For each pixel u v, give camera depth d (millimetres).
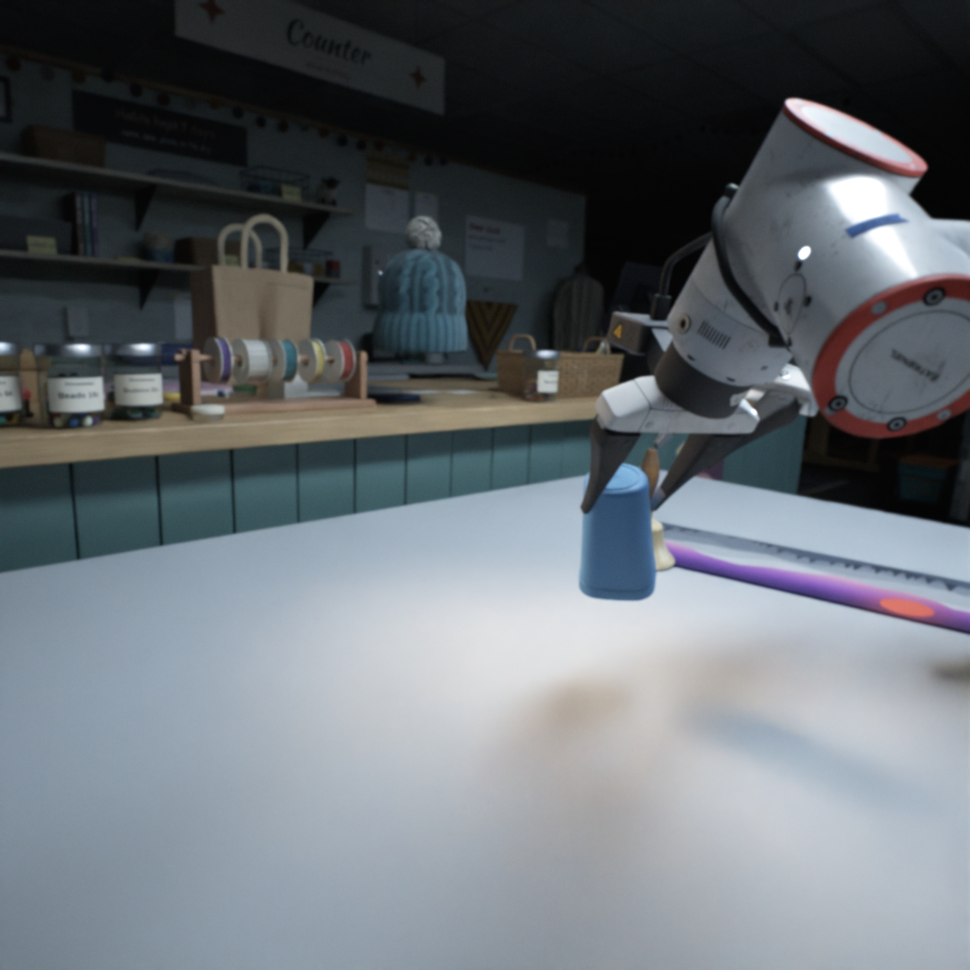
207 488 1130
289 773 492
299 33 3341
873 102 5078
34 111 2647
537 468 1665
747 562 998
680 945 361
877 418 311
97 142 2587
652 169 7441
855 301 279
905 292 268
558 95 5268
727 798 482
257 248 1815
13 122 2609
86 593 801
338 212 3307
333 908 377
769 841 441
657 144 6479
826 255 305
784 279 329
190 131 3031
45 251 2526
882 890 402
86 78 2742
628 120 5802
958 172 6907
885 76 4565
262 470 1189
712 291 410
